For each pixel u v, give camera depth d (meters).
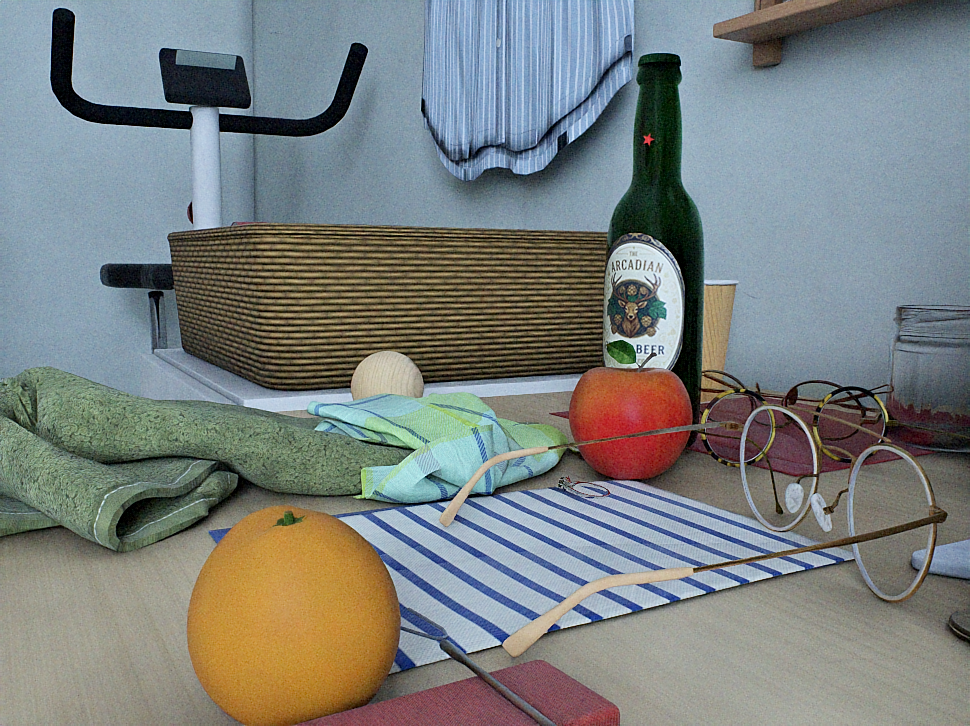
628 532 0.371
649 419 0.435
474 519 0.388
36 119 2.092
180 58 1.399
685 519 0.389
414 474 0.398
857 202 0.730
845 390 0.500
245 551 0.203
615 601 0.294
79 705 0.225
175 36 2.216
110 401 0.394
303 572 0.198
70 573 0.319
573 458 0.514
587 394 0.447
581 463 0.502
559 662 0.253
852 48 0.727
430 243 0.789
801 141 0.777
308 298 0.745
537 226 1.155
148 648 0.259
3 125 2.062
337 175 1.791
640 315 0.512
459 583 0.311
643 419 0.434
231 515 0.394
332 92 1.798
